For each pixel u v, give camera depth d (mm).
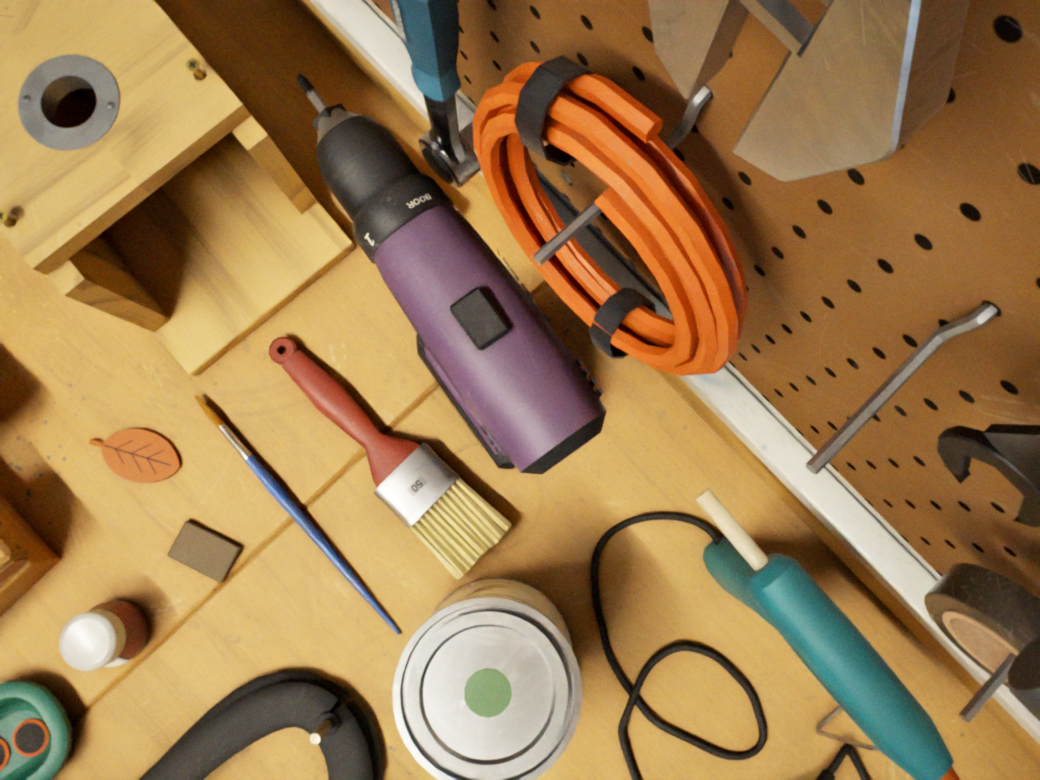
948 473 340
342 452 625
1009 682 245
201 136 495
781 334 370
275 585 613
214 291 623
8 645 606
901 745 471
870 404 247
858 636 480
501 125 294
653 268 277
